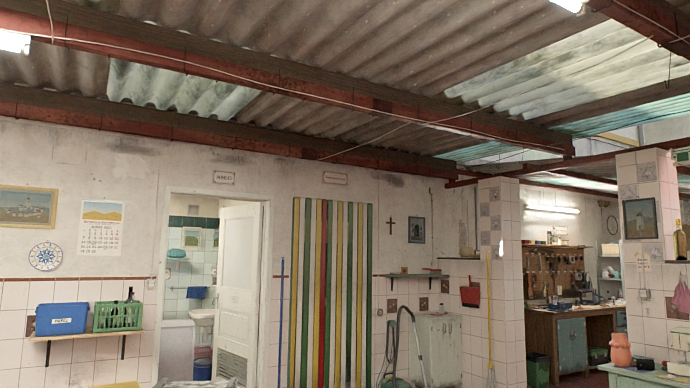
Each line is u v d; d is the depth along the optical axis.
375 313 4.647
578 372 5.783
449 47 2.441
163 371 3.738
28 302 3.132
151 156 3.666
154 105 3.683
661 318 3.162
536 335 5.449
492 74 2.832
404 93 3.061
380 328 4.672
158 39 2.232
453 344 4.704
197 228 5.751
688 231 7.376
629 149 3.561
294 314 4.149
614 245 6.726
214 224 5.888
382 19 2.141
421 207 5.155
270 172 4.208
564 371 5.236
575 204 6.802
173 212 5.632
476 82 2.954
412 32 2.369
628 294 3.364
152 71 2.877
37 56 2.775
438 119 3.195
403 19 2.209
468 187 5.604
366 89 2.891
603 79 2.903
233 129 3.936
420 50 2.466
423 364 4.620
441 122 3.208
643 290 3.235
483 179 4.703
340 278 4.457
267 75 2.519
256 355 4.092
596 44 2.423
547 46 2.479
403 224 4.987
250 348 4.126
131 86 3.316
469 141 4.611
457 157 5.334
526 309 5.545
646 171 3.326
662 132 7.959
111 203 3.468
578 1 1.555
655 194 3.260
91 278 3.344
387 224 4.869
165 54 2.234
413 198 5.106
